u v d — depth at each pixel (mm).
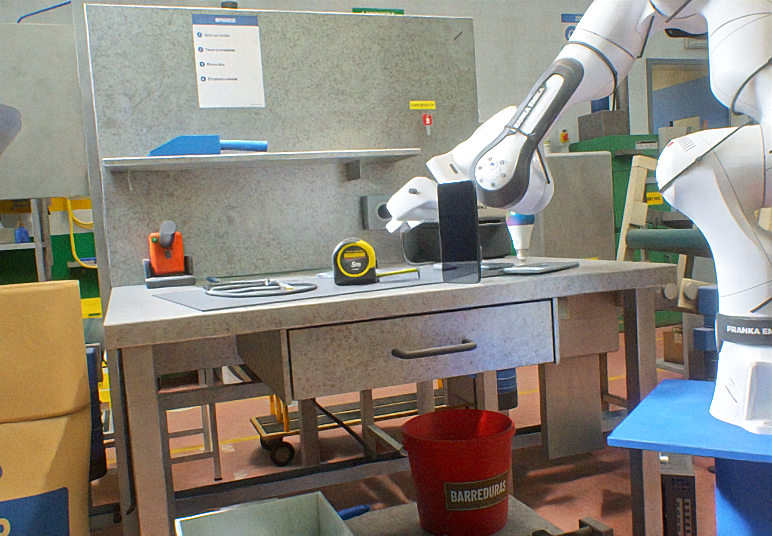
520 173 1121
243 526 1487
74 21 1688
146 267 1531
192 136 1546
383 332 1108
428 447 1619
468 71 1895
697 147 945
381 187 1829
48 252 4368
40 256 4160
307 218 1767
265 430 2915
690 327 3546
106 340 954
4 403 1192
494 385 1905
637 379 1308
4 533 1170
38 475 1203
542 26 5709
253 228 1724
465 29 1887
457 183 1152
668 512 1954
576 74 1113
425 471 1650
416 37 1841
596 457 2775
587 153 2147
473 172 1154
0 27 1905
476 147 1246
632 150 5266
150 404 1015
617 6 1121
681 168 950
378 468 2191
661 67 6244
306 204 1765
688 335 3544
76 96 1975
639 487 1329
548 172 1224
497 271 1327
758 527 942
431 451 1626
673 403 1065
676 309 3251
